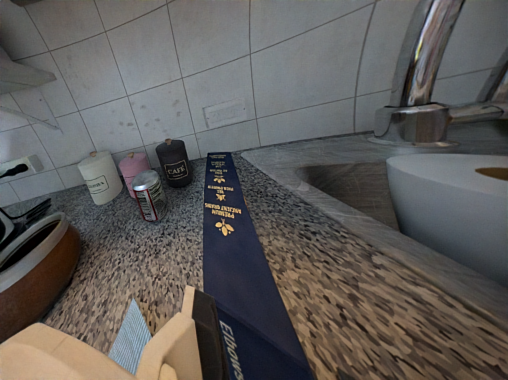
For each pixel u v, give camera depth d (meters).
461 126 0.360
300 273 0.174
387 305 0.160
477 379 0.140
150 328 0.165
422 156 0.241
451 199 0.205
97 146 0.491
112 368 0.050
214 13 0.360
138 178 0.284
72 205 0.419
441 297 0.165
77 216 0.363
